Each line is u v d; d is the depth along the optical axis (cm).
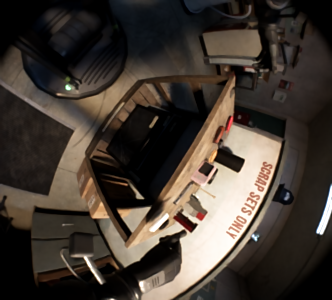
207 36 88.1
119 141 72.3
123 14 36.9
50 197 49.6
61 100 41.6
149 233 30.5
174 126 77.8
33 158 36.1
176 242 16.8
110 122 62.9
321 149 99.3
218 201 50.0
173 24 65.5
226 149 59.6
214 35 82.3
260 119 270.3
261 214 35.4
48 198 48.2
